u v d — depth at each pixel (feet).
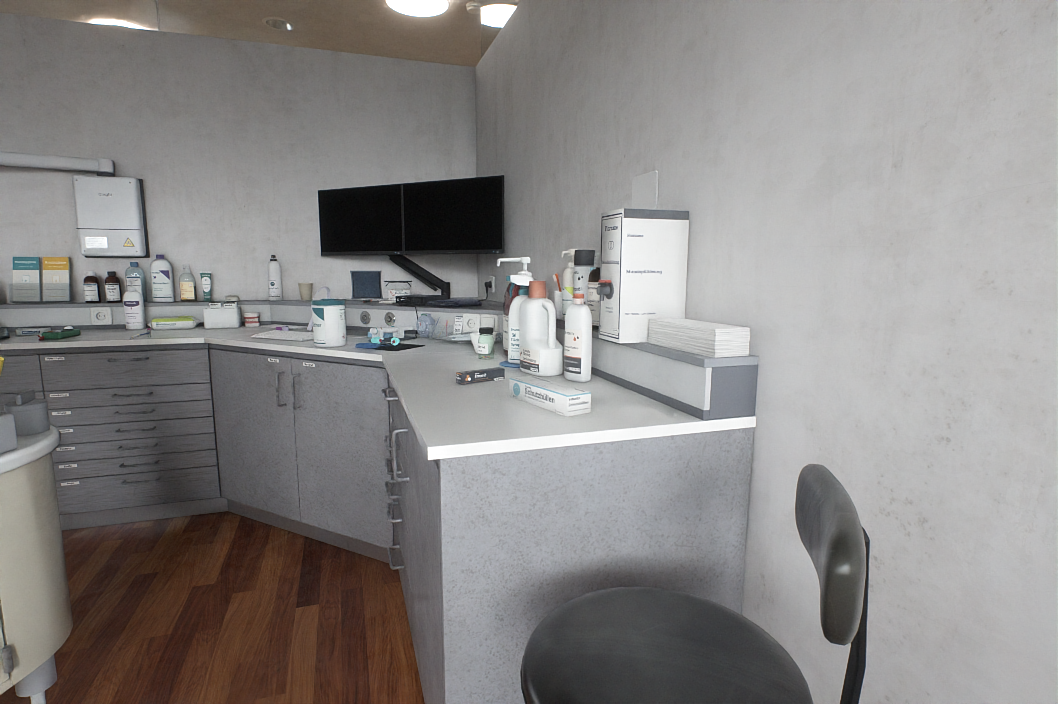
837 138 3.008
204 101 9.169
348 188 9.307
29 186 8.621
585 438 3.311
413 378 4.912
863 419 2.932
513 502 3.240
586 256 5.565
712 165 4.012
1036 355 2.188
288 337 7.483
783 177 3.382
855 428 2.981
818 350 3.190
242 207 9.554
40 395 7.322
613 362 4.727
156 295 9.107
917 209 2.611
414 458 4.230
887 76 2.723
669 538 3.618
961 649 2.509
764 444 3.636
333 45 14.479
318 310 6.772
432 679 3.789
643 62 4.832
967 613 2.478
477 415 3.680
